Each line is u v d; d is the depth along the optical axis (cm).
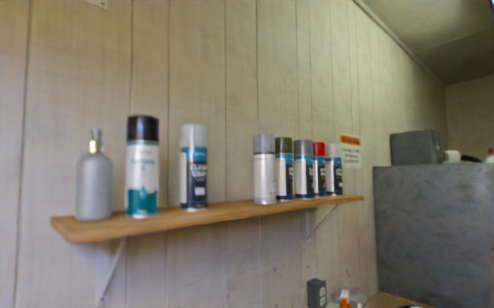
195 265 74.1
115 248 60.4
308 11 122.8
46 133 53.2
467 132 300.4
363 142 154.0
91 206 45.5
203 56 80.6
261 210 64.2
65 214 54.4
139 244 64.1
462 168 128.1
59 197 53.9
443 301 131.4
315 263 113.6
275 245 97.1
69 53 56.8
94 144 47.8
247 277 86.9
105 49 61.7
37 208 51.4
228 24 88.3
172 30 73.9
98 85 60.2
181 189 60.7
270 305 93.3
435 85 287.1
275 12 105.8
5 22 50.0
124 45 64.7
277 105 103.0
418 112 235.7
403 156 175.3
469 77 289.9
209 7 83.3
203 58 80.5
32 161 51.4
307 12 121.9
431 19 181.3
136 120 51.1
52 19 55.1
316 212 116.6
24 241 49.8
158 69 70.4
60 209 53.9
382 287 152.6
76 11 58.2
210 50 82.5
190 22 78.2
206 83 80.7
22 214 49.9
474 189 124.5
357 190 144.9
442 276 132.1
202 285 75.2
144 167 50.7
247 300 86.3
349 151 140.6
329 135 128.3
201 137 61.0
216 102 82.8
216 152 81.6
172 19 74.2
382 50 184.5
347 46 147.7
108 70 61.9
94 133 48.6
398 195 148.5
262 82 97.9
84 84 58.3
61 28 56.1
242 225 86.9
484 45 218.5
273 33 104.1
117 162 61.9
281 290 97.8
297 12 116.4
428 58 241.7
